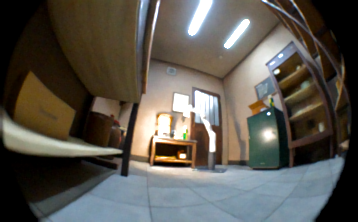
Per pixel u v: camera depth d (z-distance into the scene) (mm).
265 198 299
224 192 533
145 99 2433
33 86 81
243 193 455
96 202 234
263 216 166
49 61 259
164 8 1488
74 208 128
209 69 3118
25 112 61
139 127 2188
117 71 549
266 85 1686
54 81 359
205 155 2381
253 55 2049
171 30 2018
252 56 2087
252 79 2115
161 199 433
